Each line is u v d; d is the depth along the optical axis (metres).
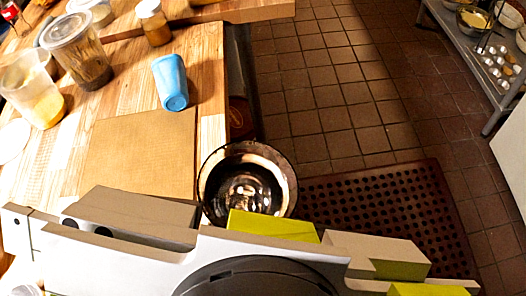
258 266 0.082
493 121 1.399
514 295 1.092
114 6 0.810
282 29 2.110
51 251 0.084
